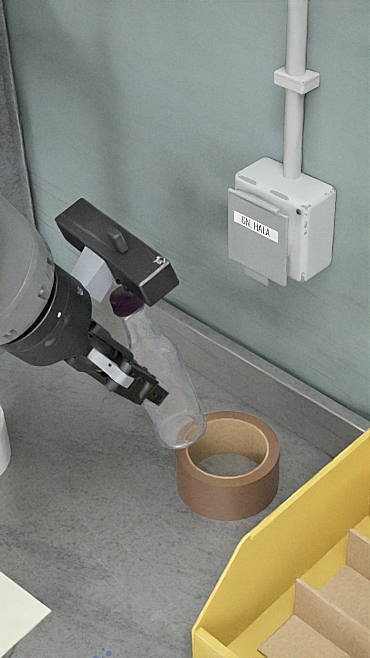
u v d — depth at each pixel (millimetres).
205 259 1085
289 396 1052
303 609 882
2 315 708
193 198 1049
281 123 909
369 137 845
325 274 963
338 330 988
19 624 908
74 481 1037
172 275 771
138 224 1141
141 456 1060
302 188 895
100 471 1046
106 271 797
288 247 902
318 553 939
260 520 991
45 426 1098
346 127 858
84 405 1120
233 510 982
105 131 1101
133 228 1152
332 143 877
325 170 898
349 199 895
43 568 956
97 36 1033
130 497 1018
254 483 967
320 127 878
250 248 926
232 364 1097
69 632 903
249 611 884
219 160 992
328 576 934
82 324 779
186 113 993
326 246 924
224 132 968
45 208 1267
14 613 917
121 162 1108
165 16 949
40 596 933
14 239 699
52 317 755
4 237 686
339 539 961
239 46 900
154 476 1038
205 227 1058
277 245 898
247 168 923
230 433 1041
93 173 1156
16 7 1108
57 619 913
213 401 1118
